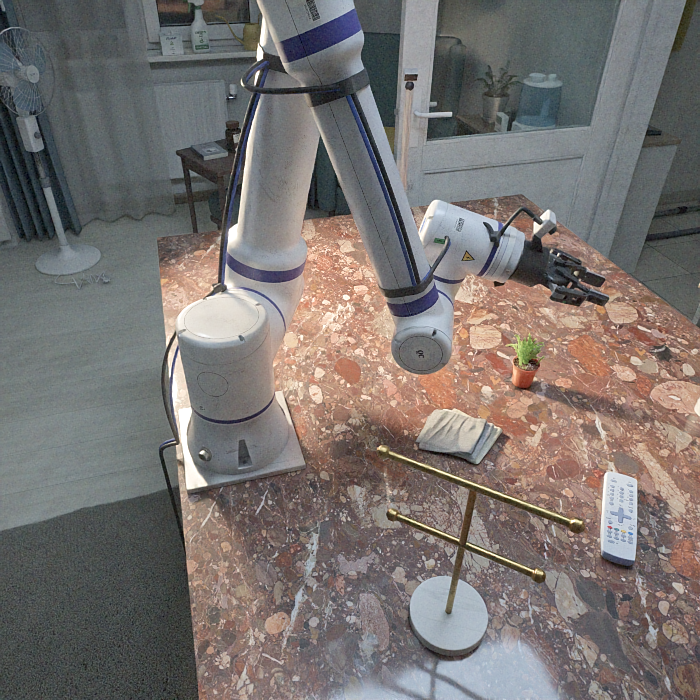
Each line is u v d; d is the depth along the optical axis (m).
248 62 3.668
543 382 1.342
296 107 0.921
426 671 0.840
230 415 1.046
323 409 1.267
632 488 1.075
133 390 2.519
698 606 0.920
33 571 1.830
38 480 2.129
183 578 1.819
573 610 0.913
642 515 1.055
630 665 0.848
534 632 0.885
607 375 1.364
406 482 1.111
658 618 0.904
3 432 2.317
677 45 3.336
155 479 2.136
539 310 1.577
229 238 1.103
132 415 2.398
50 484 2.115
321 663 0.848
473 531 1.026
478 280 1.698
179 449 1.173
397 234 0.861
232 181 0.972
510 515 1.053
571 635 0.882
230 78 3.691
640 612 0.911
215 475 1.104
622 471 1.135
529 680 0.831
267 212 1.031
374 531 1.024
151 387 2.535
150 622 1.707
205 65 3.609
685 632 0.887
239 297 1.066
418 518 1.046
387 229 0.878
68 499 2.063
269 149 0.964
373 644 0.870
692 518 1.050
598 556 0.988
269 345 1.039
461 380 1.346
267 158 0.974
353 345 1.448
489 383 1.338
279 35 0.744
